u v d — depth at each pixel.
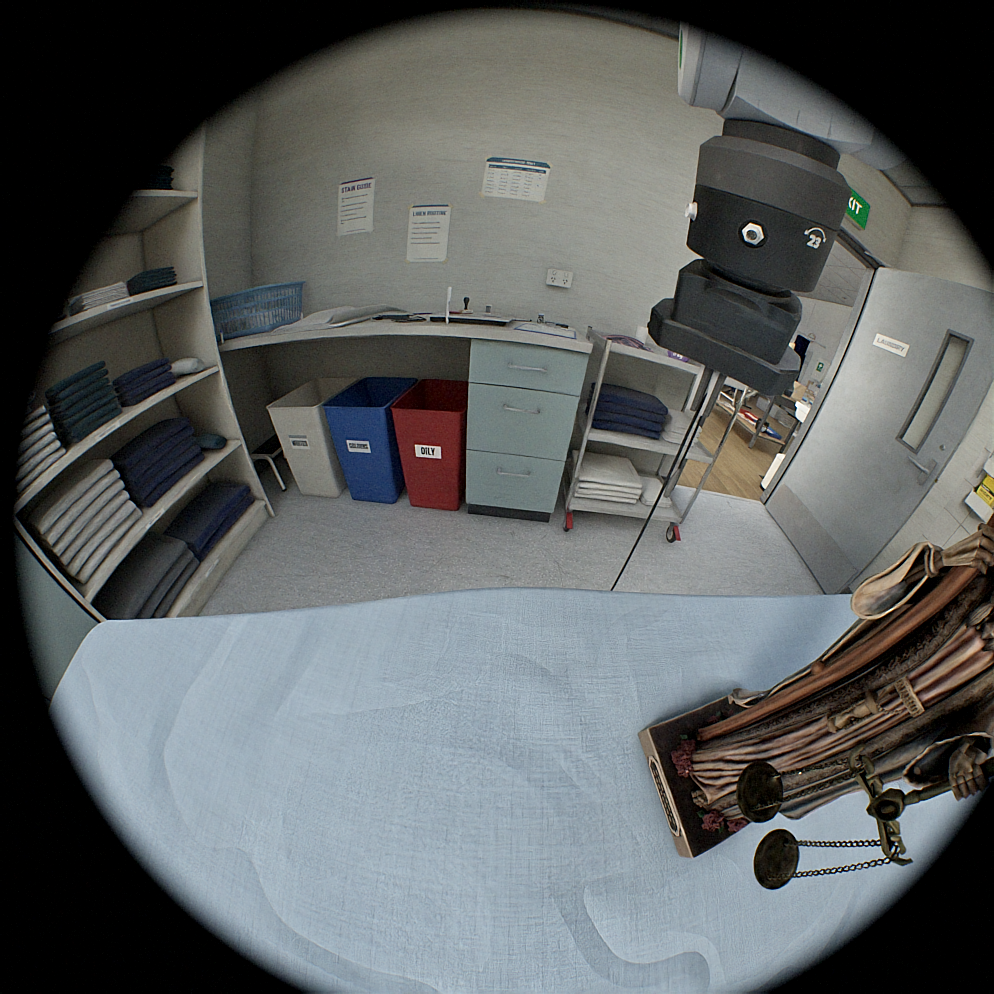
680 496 2.005
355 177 0.763
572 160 0.798
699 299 0.152
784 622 0.203
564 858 0.087
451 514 1.522
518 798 0.107
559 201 0.946
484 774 0.114
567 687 0.154
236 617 0.139
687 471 2.332
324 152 0.620
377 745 0.114
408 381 1.484
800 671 0.083
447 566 1.272
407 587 1.157
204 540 0.856
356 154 0.675
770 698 0.089
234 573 0.995
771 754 0.076
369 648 0.151
